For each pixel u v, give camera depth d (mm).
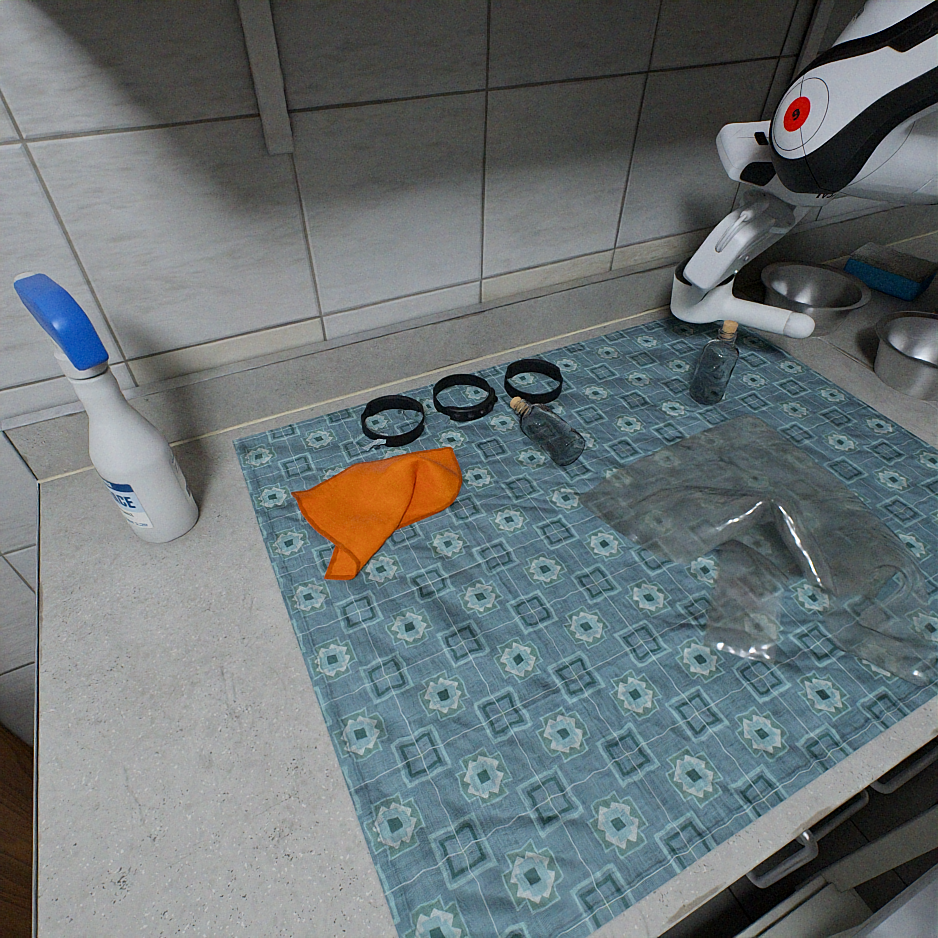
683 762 425
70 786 409
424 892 368
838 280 857
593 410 705
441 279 702
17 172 465
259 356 658
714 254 611
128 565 541
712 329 840
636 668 476
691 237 846
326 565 543
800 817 402
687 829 395
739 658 483
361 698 455
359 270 648
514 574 539
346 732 437
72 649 482
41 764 419
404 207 626
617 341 815
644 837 391
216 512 587
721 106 727
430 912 361
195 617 504
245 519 581
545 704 453
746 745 434
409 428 678
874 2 486
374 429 678
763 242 664
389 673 470
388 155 585
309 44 499
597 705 454
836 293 861
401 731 438
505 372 759
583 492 612
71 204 494
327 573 535
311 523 570
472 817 398
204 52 471
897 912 369
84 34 434
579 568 544
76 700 452
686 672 474
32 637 763
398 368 731
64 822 394
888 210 986
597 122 665
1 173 462
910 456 658
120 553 550
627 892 370
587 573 540
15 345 542
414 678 467
